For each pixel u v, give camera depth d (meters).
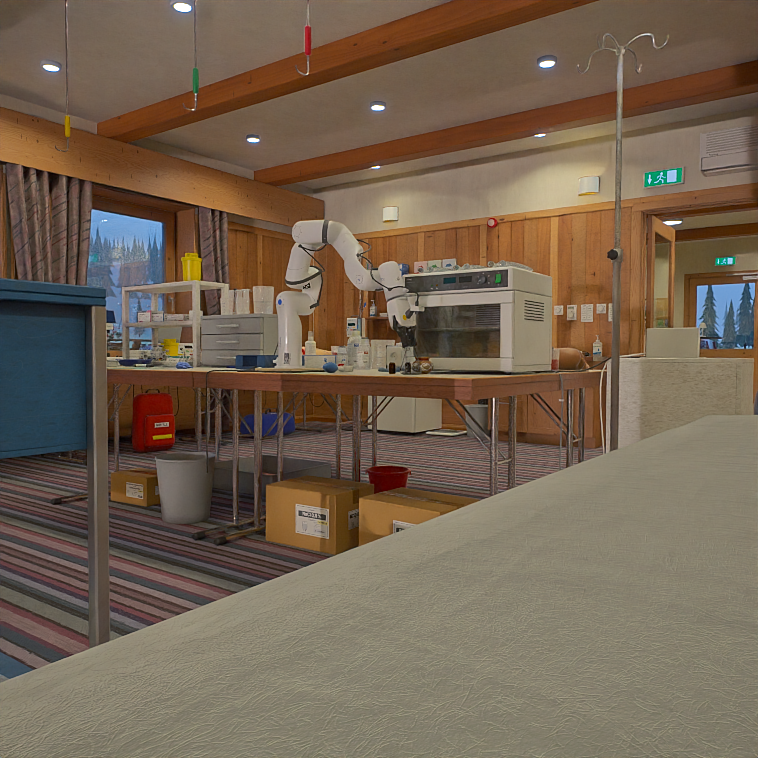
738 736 0.098
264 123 5.814
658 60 4.547
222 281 6.860
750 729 0.099
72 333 1.073
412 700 0.110
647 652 0.126
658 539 0.203
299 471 3.988
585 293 6.238
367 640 0.134
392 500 2.620
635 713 0.104
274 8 3.880
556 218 6.377
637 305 5.953
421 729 0.101
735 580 0.165
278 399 3.130
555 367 2.776
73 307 1.074
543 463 5.051
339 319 7.939
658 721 0.102
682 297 11.955
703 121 5.621
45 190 5.304
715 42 4.283
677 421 2.771
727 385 2.660
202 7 3.872
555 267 6.395
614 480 0.306
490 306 2.780
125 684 0.118
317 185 7.942
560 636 0.134
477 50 4.407
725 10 3.885
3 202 5.205
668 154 5.786
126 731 0.102
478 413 6.552
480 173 6.825
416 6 3.853
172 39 4.267
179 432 6.899
